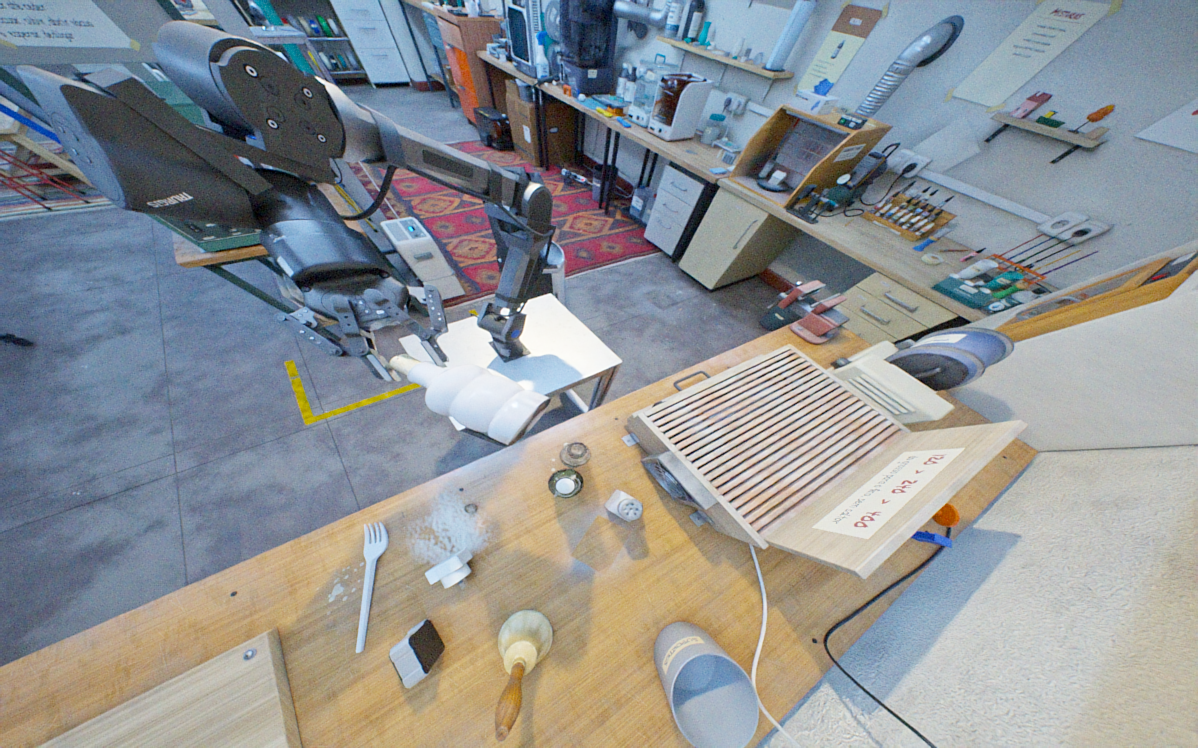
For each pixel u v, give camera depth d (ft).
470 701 1.186
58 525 3.608
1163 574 1.143
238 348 5.159
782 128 4.494
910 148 4.296
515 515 1.567
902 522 0.934
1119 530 1.370
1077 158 3.370
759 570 1.499
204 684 1.119
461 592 1.373
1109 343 1.620
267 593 1.318
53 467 3.943
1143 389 1.620
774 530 1.255
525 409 0.758
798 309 2.470
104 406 4.434
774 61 4.621
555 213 8.318
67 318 5.224
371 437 4.490
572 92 6.793
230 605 1.287
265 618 1.273
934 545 1.647
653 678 1.264
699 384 1.861
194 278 5.967
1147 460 1.650
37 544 3.494
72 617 3.182
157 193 0.527
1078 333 1.683
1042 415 1.998
